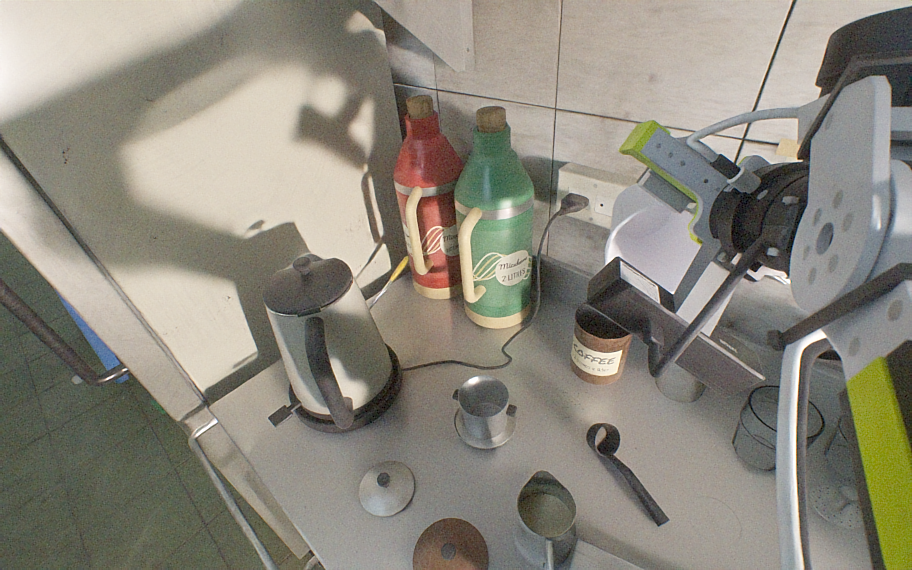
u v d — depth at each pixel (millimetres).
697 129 507
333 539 512
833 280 143
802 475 135
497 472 559
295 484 571
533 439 591
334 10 643
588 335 595
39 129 463
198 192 602
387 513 523
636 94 534
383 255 922
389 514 523
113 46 480
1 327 2328
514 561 477
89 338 1798
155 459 1602
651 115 535
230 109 591
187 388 705
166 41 512
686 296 271
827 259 149
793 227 194
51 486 1560
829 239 159
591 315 664
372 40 707
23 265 2835
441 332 770
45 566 1346
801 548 123
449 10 624
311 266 574
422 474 566
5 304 513
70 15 448
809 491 507
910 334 112
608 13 508
